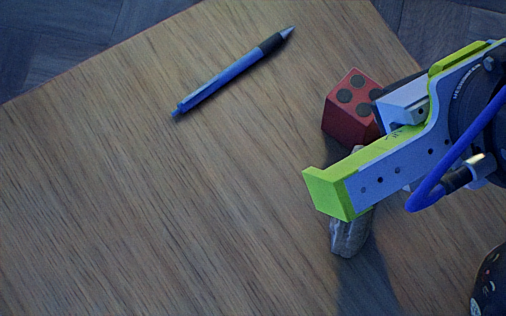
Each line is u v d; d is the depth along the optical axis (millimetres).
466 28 1916
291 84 1022
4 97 1848
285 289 954
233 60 1030
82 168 988
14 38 1888
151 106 1011
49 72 1866
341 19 1048
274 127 1007
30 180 983
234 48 1034
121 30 1897
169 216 974
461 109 540
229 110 1012
